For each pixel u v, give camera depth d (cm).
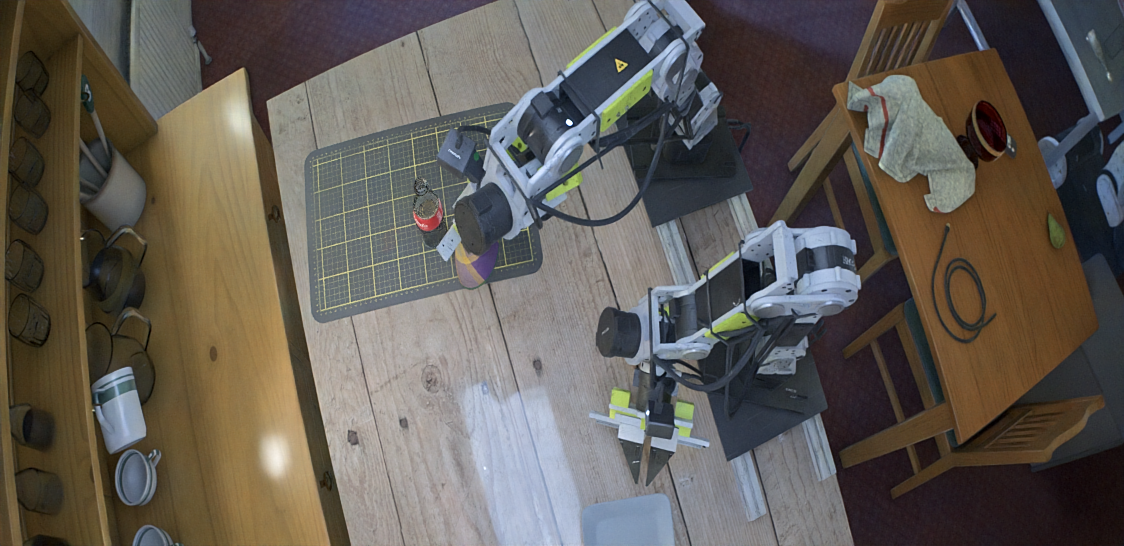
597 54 75.1
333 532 127.8
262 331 119.3
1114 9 160.9
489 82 126.4
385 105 126.1
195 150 126.7
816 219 217.3
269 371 118.0
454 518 112.5
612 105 73.7
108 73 105.6
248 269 121.5
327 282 119.7
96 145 112.8
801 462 112.8
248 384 117.7
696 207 117.3
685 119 93.4
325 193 122.8
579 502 112.5
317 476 116.6
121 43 160.2
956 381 131.4
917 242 137.4
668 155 116.1
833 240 71.8
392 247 120.5
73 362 81.6
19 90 91.4
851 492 200.9
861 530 198.6
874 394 206.3
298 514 113.5
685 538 111.1
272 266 121.6
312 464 115.4
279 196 153.6
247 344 119.0
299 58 232.1
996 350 132.5
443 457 114.2
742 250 79.7
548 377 116.2
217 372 118.2
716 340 91.2
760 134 223.1
